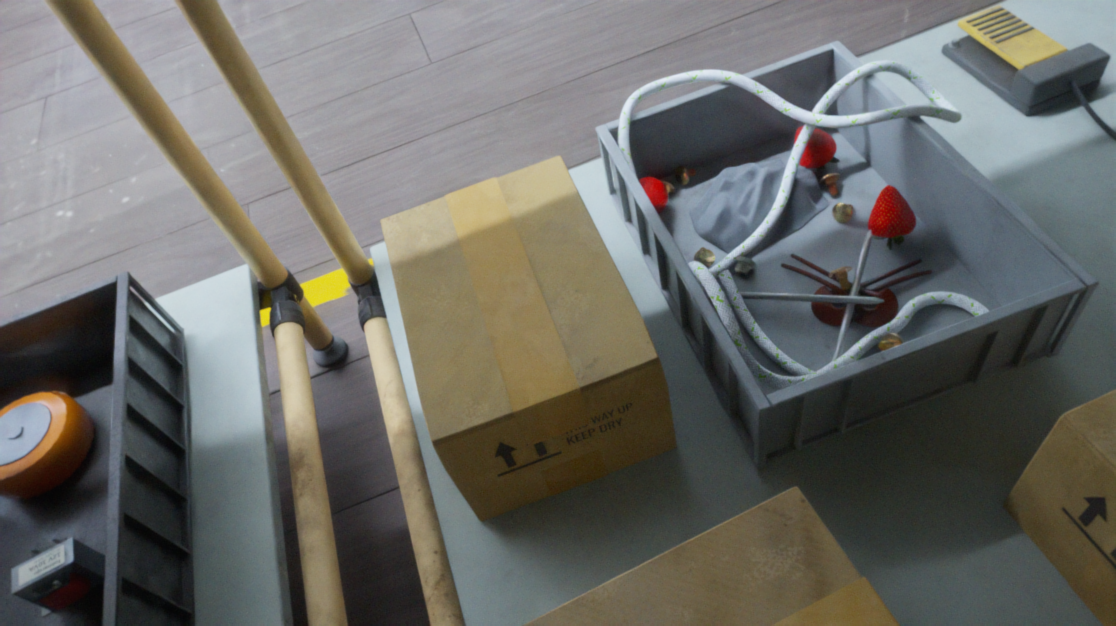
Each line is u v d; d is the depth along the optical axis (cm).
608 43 119.1
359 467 80.0
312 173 71.2
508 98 115.3
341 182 110.6
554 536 58.5
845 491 56.3
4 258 115.1
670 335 68.0
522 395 51.4
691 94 73.2
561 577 56.5
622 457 59.5
